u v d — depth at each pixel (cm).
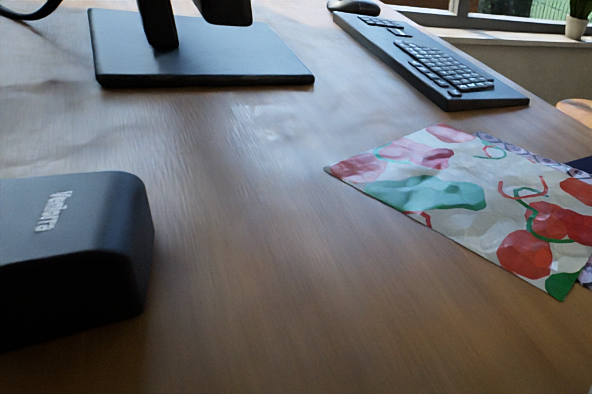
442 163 42.9
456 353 24.6
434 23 162.1
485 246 33.0
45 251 20.2
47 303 20.7
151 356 21.6
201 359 21.8
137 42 50.0
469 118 55.2
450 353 24.5
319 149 40.7
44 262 19.9
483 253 32.4
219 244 28.2
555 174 45.5
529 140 53.2
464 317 26.9
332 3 86.2
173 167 34.1
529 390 23.6
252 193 33.1
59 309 21.0
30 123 35.7
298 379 21.7
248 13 33.5
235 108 44.3
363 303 26.2
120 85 43.0
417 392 22.2
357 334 24.4
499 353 25.2
